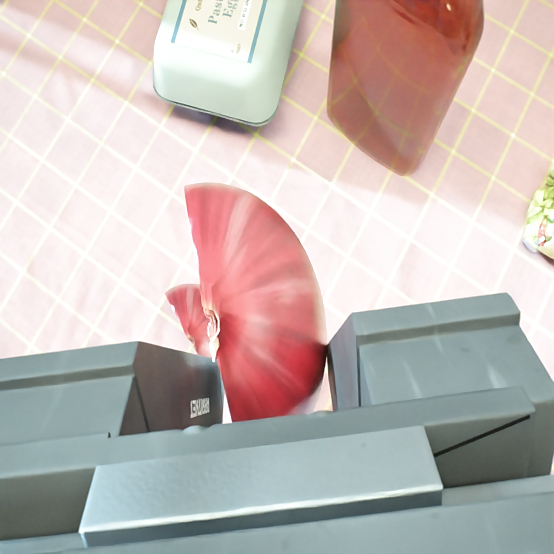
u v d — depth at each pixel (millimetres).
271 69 418
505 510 56
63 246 464
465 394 69
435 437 67
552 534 53
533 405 72
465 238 452
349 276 450
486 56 482
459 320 83
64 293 456
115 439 70
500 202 457
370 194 462
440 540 54
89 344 447
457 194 459
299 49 491
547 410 72
